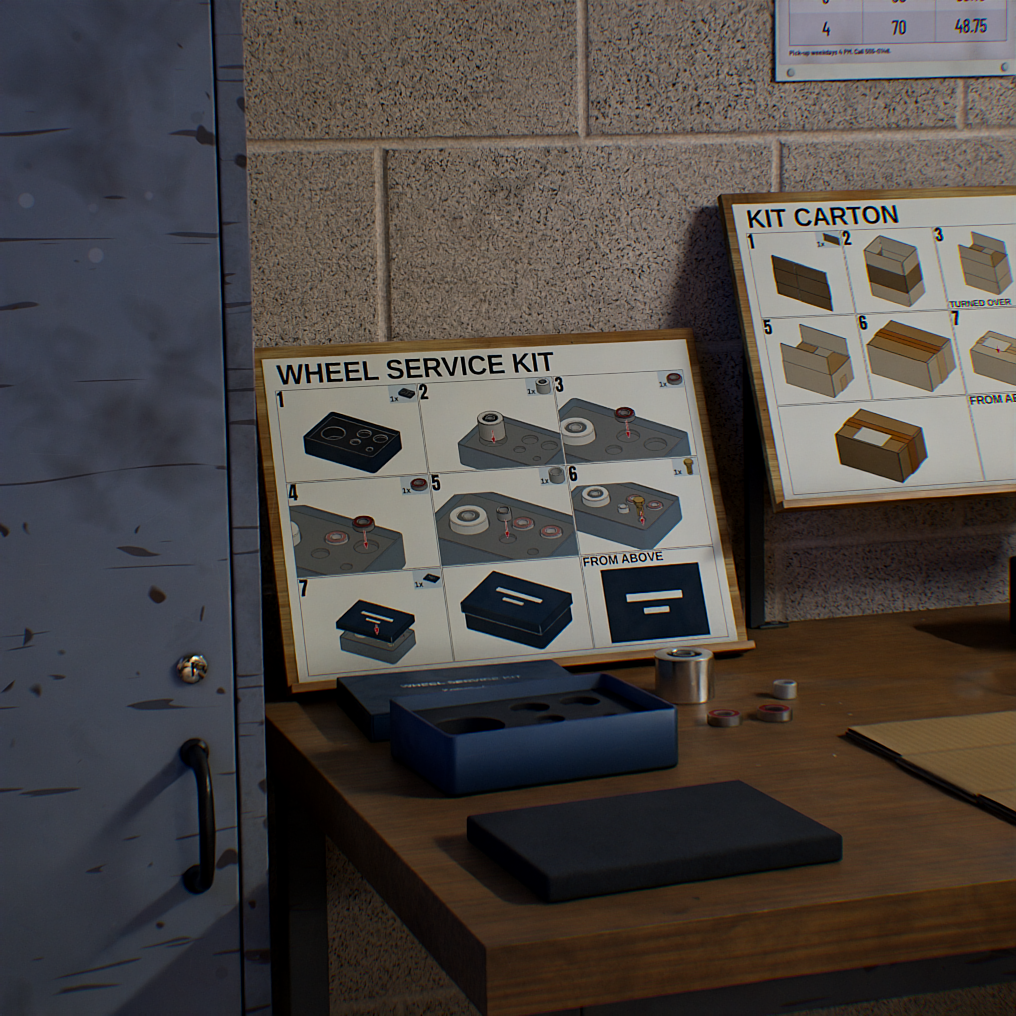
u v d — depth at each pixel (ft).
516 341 6.601
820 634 6.803
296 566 6.188
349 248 6.482
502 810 4.789
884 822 4.854
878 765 5.312
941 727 5.568
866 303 6.812
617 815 4.734
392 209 6.514
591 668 6.390
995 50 7.099
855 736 5.546
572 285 6.720
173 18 4.771
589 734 5.208
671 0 6.742
